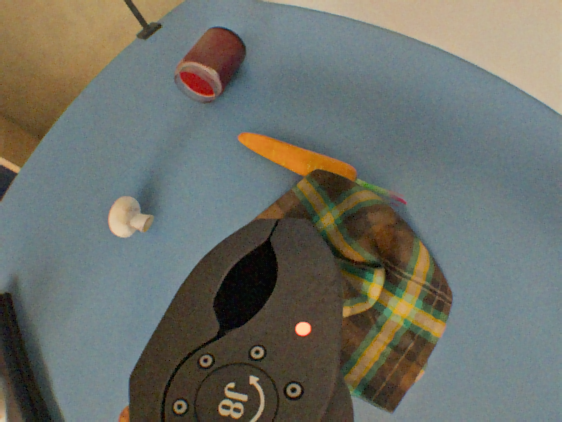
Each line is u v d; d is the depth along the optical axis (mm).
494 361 166
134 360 242
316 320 78
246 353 71
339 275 95
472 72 277
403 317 196
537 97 238
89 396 234
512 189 215
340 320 78
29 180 451
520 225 201
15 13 526
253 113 328
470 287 196
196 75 318
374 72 310
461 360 175
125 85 458
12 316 306
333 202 234
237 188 290
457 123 257
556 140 216
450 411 161
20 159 622
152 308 261
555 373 141
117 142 386
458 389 166
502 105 250
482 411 152
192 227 286
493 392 155
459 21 246
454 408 161
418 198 238
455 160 242
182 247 279
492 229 208
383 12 318
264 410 56
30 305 313
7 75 625
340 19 374
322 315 80
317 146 286
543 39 180
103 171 368
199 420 54
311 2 389
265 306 85
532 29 182
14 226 408
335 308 81
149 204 315
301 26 386
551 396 135
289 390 60
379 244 222
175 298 91
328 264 100
